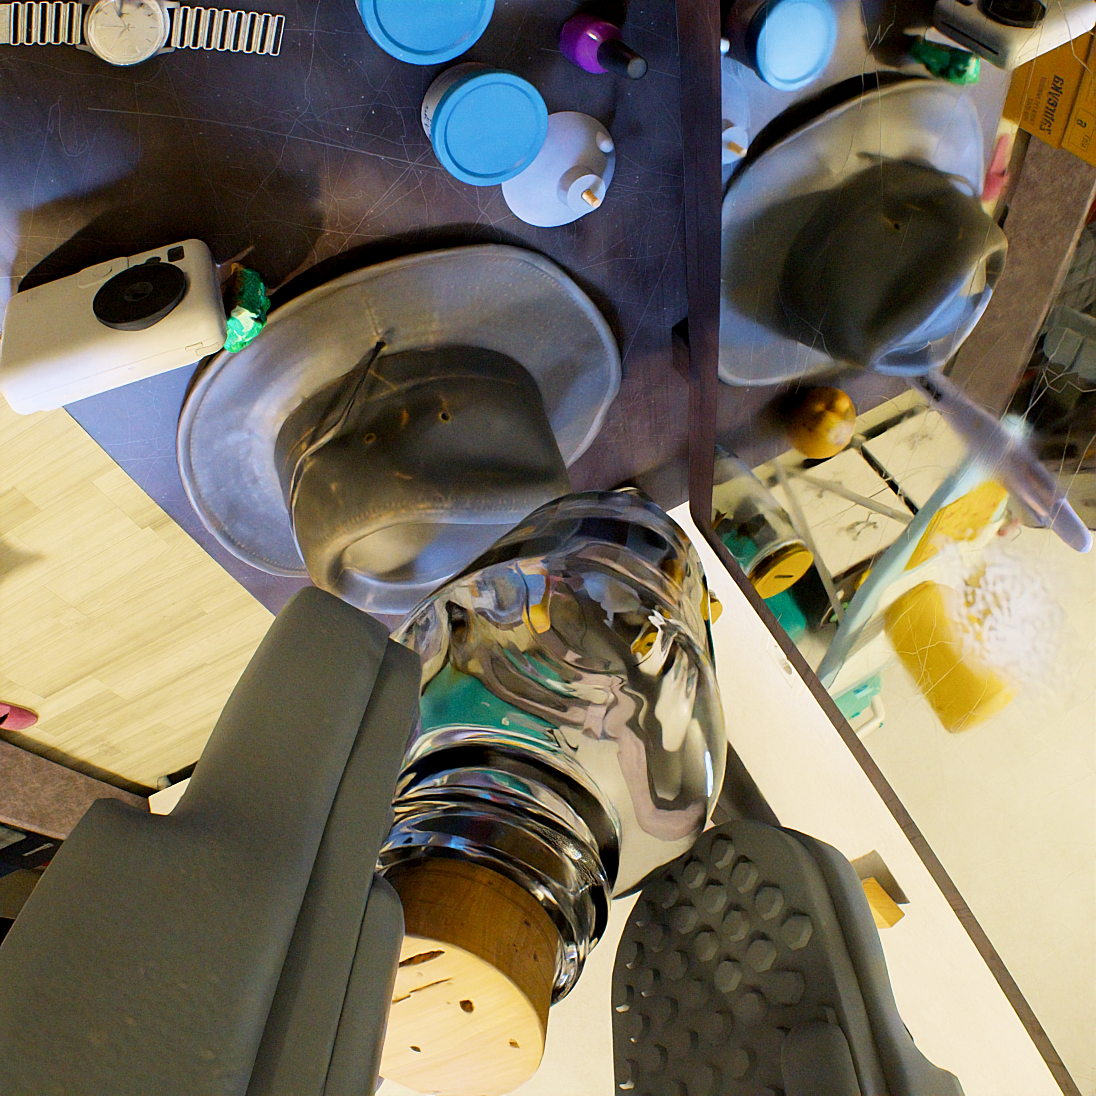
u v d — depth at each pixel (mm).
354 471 430
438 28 292
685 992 57
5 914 2034
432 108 343
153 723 2058
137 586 1598
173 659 1870
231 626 1880
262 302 378
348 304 420
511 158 367
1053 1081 507
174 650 1843
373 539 452
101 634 1657
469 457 455
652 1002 61
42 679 1668
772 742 1021
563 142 396
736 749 1278
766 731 1026
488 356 484
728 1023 51
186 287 322
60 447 1220
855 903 54
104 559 1484
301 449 452
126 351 306
